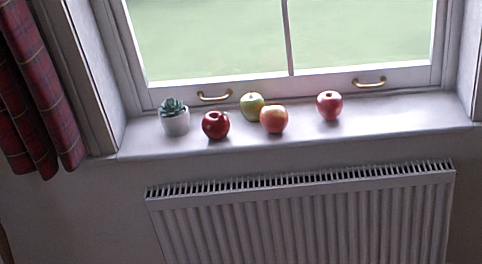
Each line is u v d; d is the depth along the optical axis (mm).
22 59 1287
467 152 1781
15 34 1255
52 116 1397
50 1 1335
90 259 1906
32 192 1702
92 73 1481
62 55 1419
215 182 1696
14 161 1477
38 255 1869
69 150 1476
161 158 1633
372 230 1837
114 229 1831
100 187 1716
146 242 1883
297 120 1722
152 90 1720
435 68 1775
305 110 1760
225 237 1783
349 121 1710
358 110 1751
